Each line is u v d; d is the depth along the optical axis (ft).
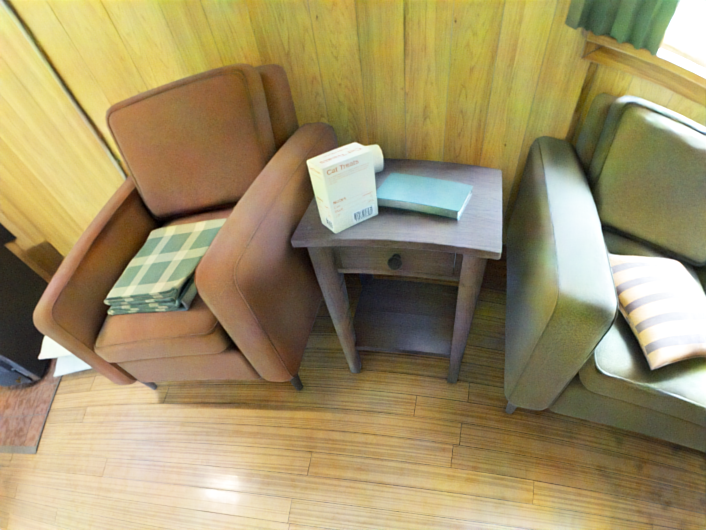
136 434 3.515
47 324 1.742
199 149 1.666
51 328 1.796
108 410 3.561
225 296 1.827
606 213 2.184
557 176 1.855
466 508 3.463
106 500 3.390
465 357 3.704
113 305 2.125
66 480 3.412
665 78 1.150
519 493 3.496
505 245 3.728
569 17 0.897
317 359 3.668
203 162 1.798
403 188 1.745
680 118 1.194
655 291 1.973
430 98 1.880
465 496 3.480
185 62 1.204
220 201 2.265
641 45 0.923
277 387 3.613
